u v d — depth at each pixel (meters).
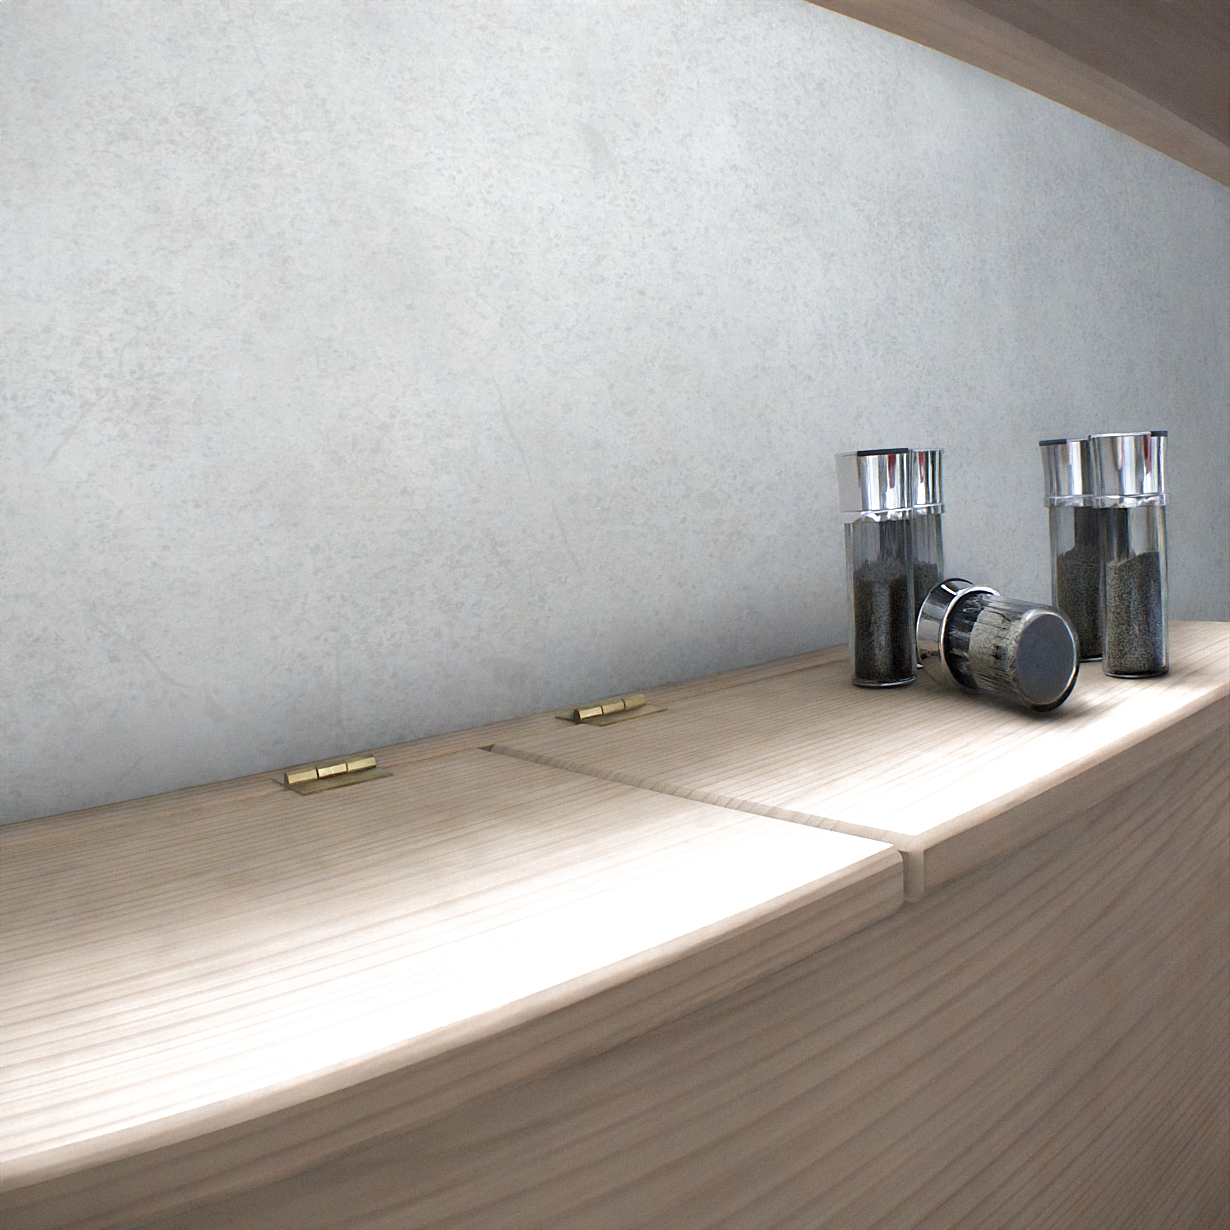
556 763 0.573
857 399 0.894
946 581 0.649
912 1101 0.420
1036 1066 0.480
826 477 0.872
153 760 0.562
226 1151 0.237
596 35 0.728
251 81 0.583
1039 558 1.071
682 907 0.348
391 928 0.349
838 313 0.879
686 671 0.787
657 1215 0.340
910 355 0.937
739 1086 0.361
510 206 0.691
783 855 0.387
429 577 0.664
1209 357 1.354
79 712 0.537
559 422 0.718
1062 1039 0.494
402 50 0.640
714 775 0.510
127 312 0.546
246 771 0.595
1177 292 1.289
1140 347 1.216
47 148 0.513
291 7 0.595
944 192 0.969
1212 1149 0.639
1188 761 0.574
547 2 0.703
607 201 0.737
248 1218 0.258
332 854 0.435
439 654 0.669
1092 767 0.466
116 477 0.547
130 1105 0.236
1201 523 1.333
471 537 0.681
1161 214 1.263
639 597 0.761
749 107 0.817
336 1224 0.273
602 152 0.734
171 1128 0.231
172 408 0.564
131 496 0.552
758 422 0.826
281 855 0.437
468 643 0.681
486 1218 0.301
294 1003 0.294
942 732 0.545
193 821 0.499
